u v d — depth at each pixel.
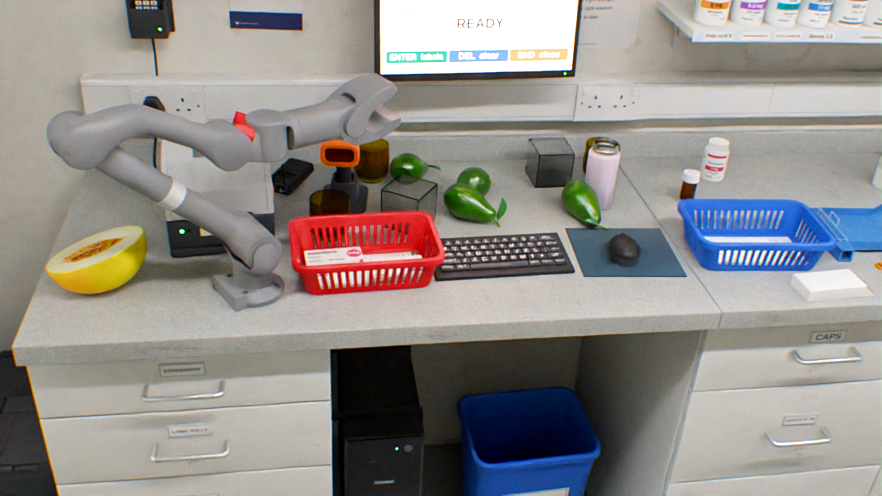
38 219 2.000
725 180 2.050
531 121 2.061
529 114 2.001
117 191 1.850
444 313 1.540
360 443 1.861
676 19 1.843
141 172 1.315
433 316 1.531
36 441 1.859
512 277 1.650
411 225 1.697
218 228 1.440
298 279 1.607
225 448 1.598
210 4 1.813
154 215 1.774
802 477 1.921
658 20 1.981
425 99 1.943
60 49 1.813
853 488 1.970
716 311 1.593
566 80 1.972
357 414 1.914
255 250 1.466
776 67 2.088
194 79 1.847
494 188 1.955
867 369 1.778
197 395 1.508
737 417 1.792
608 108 2.014
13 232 2.007
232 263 1.640
